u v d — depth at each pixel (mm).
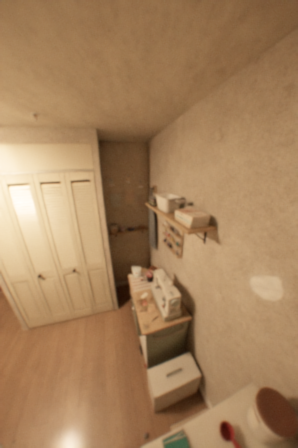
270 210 527
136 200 2171
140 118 1111
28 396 1090
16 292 1526
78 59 492
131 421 989
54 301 1710
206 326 1022
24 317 1635
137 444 870
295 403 451
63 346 1536
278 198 494
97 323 1838
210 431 452
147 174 2106
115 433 922
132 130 1414
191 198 1065
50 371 1292
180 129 1093
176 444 422
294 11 307
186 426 469
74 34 390
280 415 388
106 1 306
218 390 921
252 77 512
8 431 870
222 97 669
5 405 1010
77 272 1701
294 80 390
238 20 350
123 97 789
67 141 1273
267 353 566
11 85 594
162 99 821
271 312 547
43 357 1409
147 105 895
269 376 556
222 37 408
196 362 1216
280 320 512
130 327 1794
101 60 506
